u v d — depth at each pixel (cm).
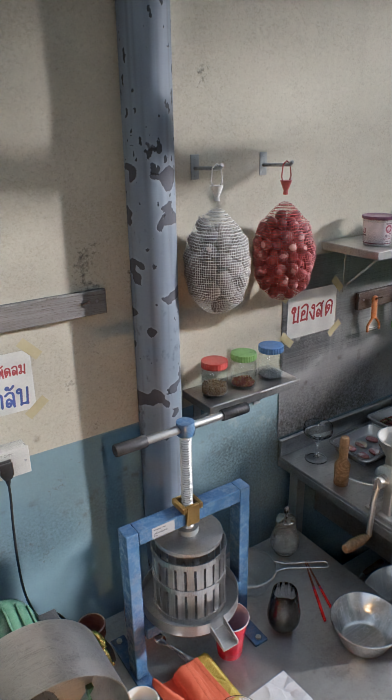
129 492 158.2
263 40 139.2
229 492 130.4
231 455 176.8
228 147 142.8
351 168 169.1
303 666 135.0
